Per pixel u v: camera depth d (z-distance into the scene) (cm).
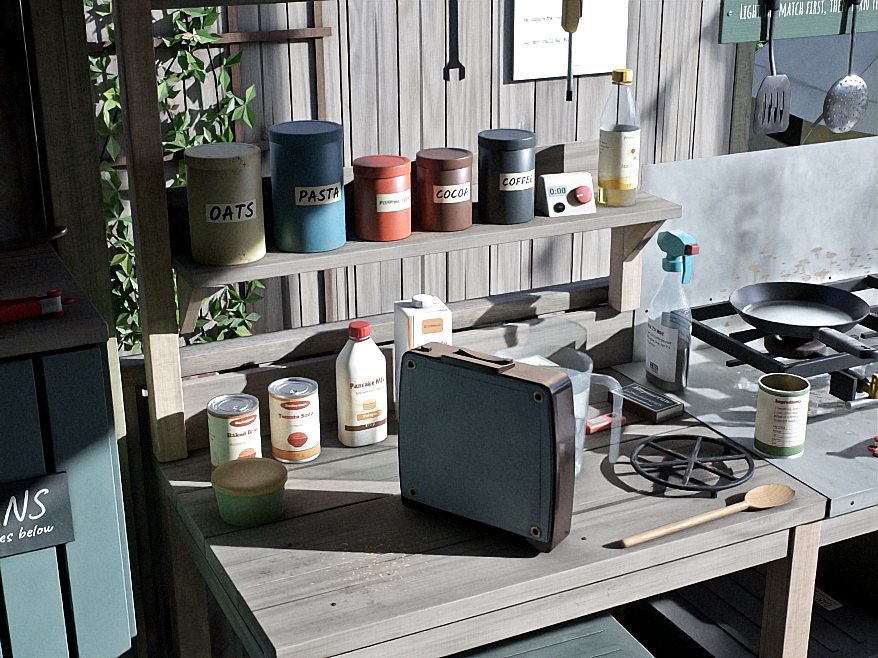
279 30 309.7
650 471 187.0
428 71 332.4
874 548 228.5
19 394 141.2
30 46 167.1
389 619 151.2
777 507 176.5
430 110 336.1
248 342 197.7
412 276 349.3
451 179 188.9
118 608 154.9
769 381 193.5
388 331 206.3
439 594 156.1
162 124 306.1
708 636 219.6
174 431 190.0
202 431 194.6
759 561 179.2
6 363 139.5
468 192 191.5
